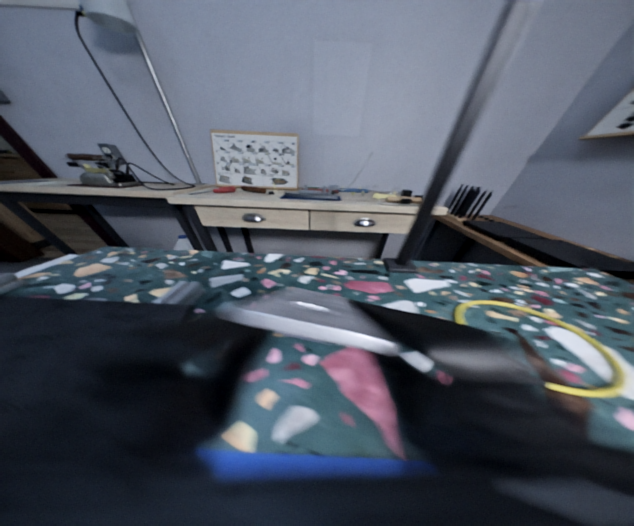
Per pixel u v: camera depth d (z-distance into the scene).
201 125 0.952
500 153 1.016
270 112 0.911
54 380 0.154
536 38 0.737
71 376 0.157
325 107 0.894
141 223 1.370
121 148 1.031
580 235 0.808
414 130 0.951
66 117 0.939
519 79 0.817
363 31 0.732
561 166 0.891
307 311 0.064
